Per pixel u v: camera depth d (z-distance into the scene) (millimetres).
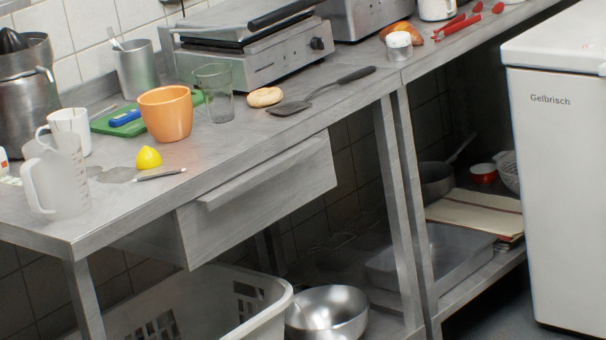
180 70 3189
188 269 2684
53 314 3267
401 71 3088
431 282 3345
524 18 3433
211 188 2687
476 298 3844
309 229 3927
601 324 3420
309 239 3934
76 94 3189
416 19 3455
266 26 2975
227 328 3281
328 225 3991
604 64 3078
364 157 4068
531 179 3394
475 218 3776
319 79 3110
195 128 2927
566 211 3355
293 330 3231
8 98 2863
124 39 3312
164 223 2685
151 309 3194
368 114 4055
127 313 3144
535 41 3269
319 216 3952
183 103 2834
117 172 2744
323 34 3199
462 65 4259
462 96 4261
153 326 3198
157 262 3498
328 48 3219
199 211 2679
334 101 2941
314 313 3411
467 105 4311
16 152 2903
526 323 3659
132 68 3163
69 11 3176
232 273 3218
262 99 2973
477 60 4208
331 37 3222
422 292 3349
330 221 3993
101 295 3372
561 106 3237
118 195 2620
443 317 3402
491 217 3764
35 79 2867
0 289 3140
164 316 3222
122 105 3179
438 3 3374
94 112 3164
